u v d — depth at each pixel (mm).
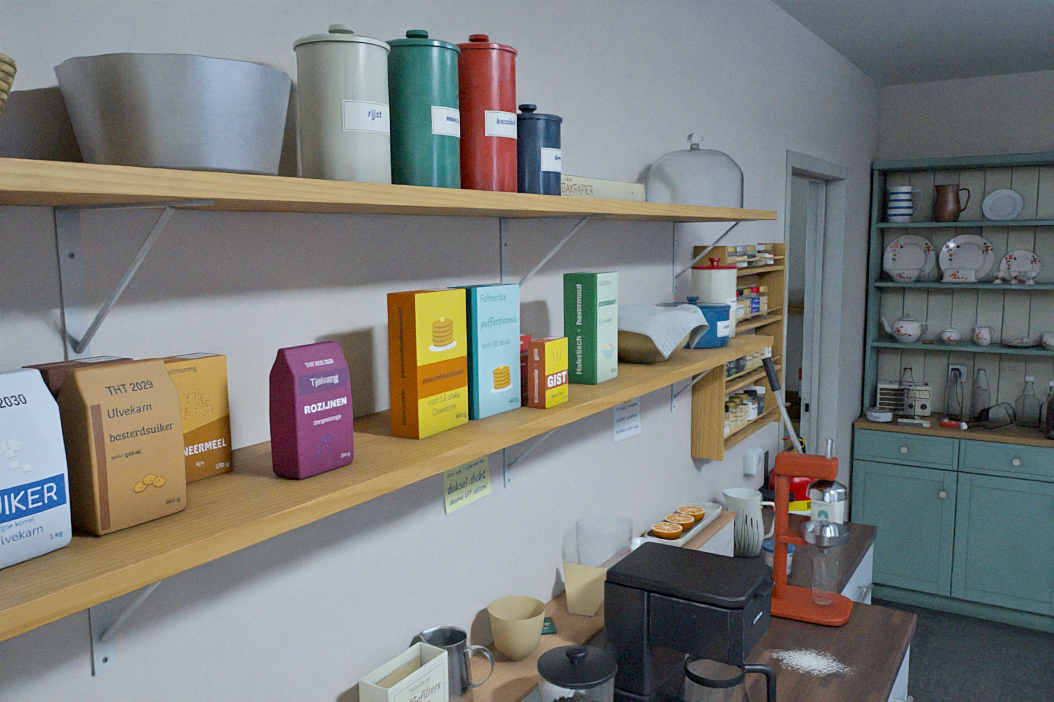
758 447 2949
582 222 1445
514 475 1618
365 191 883
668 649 1548
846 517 4315
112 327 914
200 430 920
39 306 848
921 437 4081
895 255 4417
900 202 4207
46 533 704
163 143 755
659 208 1517
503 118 1211
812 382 3973
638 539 2014
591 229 1818
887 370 4524
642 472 2125
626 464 2042
